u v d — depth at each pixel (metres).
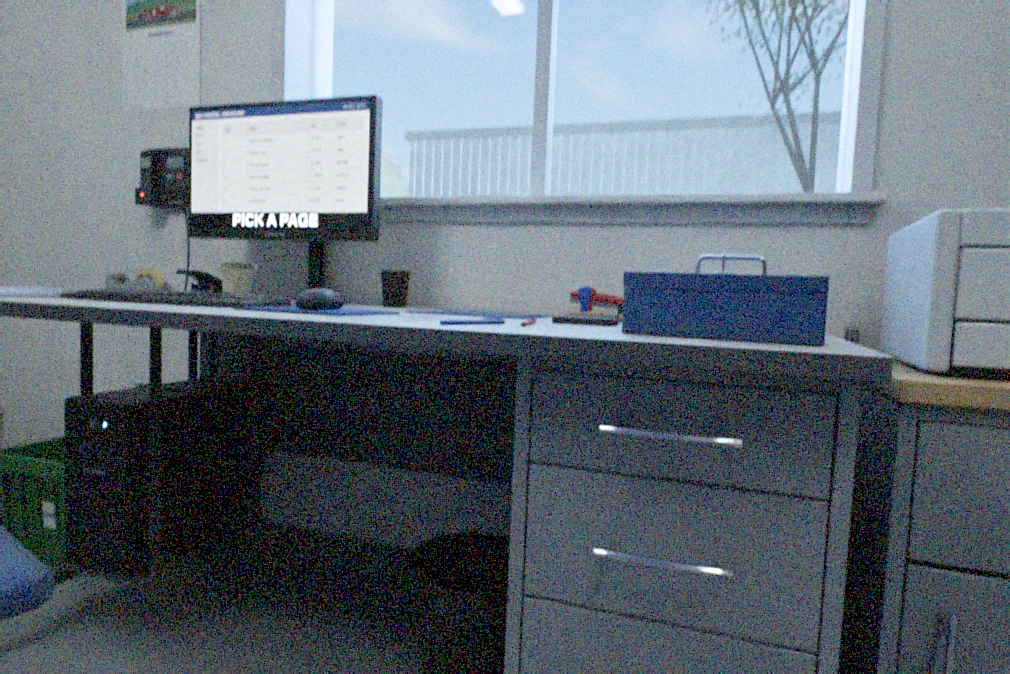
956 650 0.805
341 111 1.507
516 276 1.603
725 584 0.820
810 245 1.382
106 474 1.350
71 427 1.377
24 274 2.177
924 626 0.852
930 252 0.898
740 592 0.815
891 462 0.870
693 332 0.849
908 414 0.845
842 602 0.777
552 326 1.014
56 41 2.073
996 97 1.260
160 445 1.393
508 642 0.923
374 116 1.482
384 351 1.590
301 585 1.719
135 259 2.011
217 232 1.646
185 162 1.891
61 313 1.082
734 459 0.809
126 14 1.966
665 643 0.849
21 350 2.201
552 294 1.576
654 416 0.839
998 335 0.854
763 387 0.804
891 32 1.313
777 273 1.407
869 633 0.928
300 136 1.548
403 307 1.609
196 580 1.723
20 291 1.272
